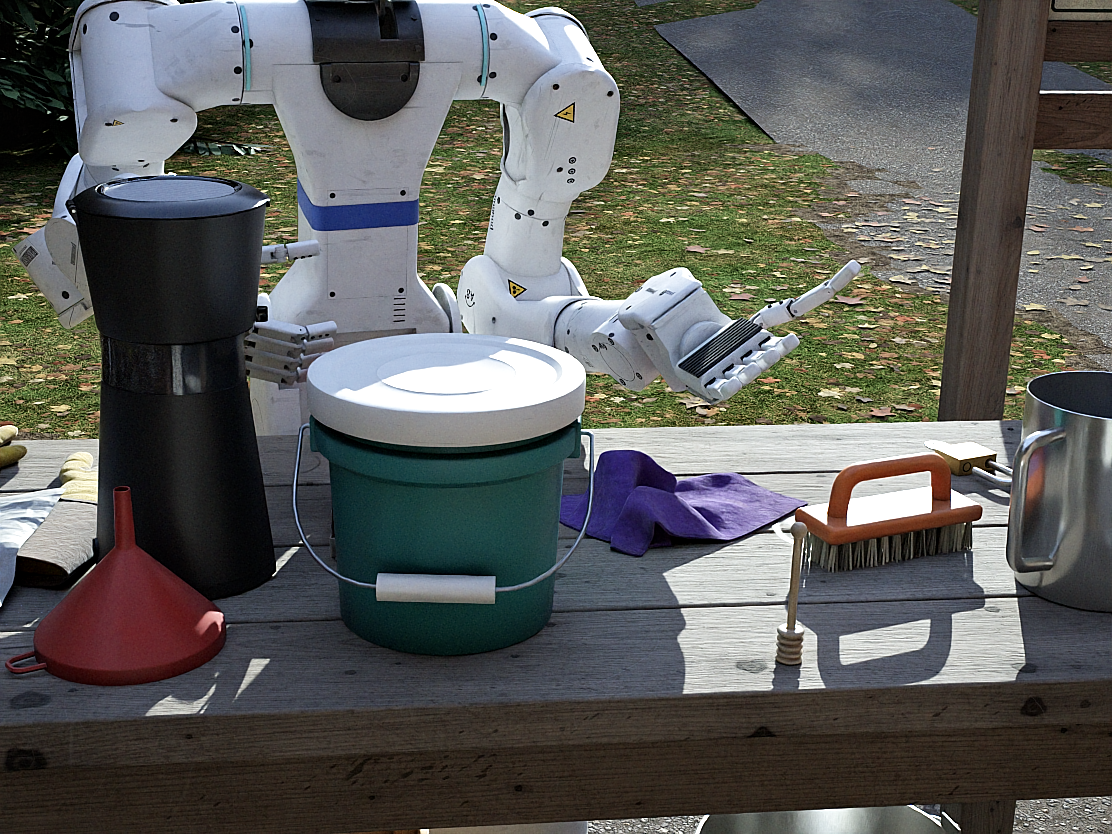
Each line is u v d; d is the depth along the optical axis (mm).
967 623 1299
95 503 1443
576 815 1249
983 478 1596
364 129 1665
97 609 1189
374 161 1682
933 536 1421
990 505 1546
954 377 2892
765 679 1201
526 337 1801
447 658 1223
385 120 1667
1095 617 1314
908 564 1408
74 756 1133
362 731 1154
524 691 1176
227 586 1314
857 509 1413
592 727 1175
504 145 1856
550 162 1759
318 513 1493
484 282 1849
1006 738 1274
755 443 1702
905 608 1323
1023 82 2716
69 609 1202
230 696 1161
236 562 1315
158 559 1294
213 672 1195
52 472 1581
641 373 1629
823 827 1716
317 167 1666
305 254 1473
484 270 1856
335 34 1620
